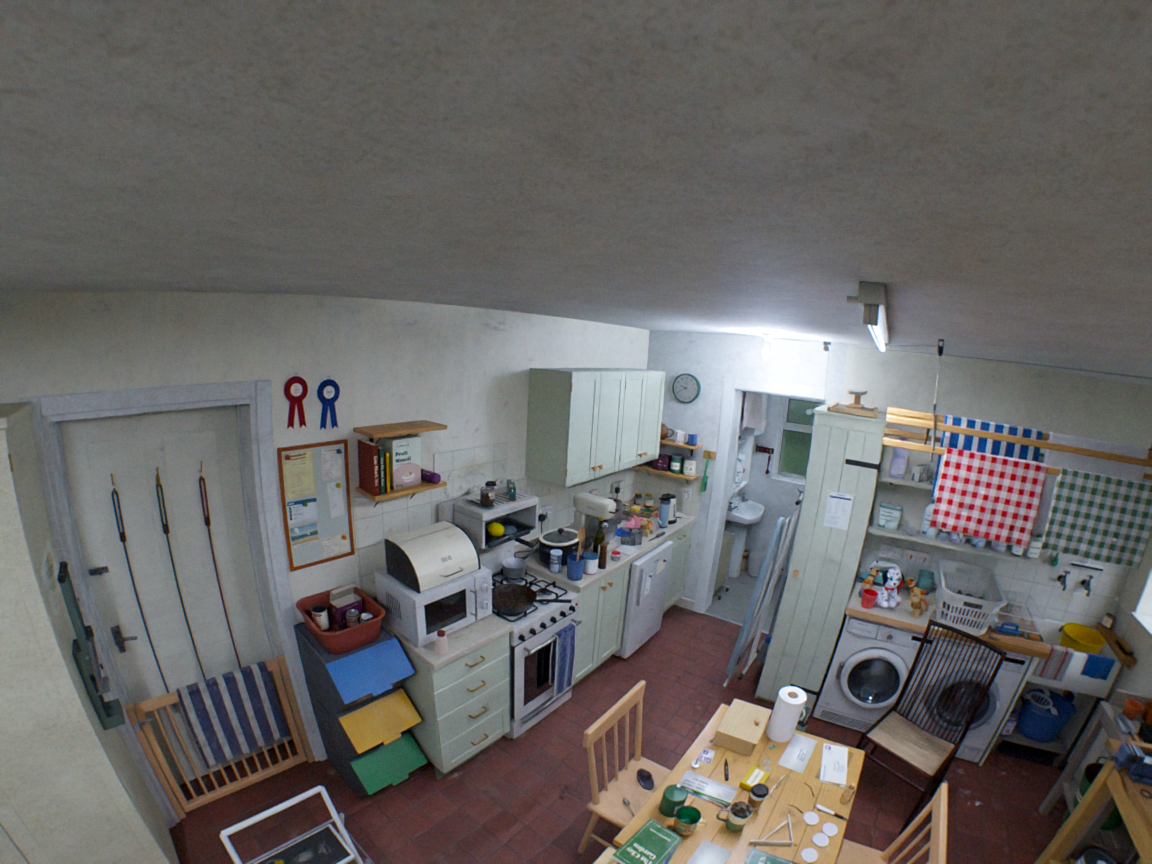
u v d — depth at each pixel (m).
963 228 0.421
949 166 0.293
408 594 1.959
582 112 0.332
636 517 3.794
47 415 1.021
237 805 1.583
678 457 3.939
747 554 4.902
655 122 0.339
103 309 1.146
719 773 1.482
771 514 4.863
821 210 0.492
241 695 1.704
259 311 1.653
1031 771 1.686
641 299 1.733
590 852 1.702
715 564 4.069
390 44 0.226
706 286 1.250
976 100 0.195
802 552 2.610
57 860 0.715
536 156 0.433
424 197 0.572
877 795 1.853
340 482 2.072
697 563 4.055
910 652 2.198
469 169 0.472
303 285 1.483
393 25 0.206
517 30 0.221
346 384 2.040
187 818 1.404
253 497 1.793
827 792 1.312
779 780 1.411
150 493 1.532
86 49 0.151
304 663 1.897
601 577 2.878
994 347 1.530
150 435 1.514
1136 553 1.021
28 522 0.811
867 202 0.430
